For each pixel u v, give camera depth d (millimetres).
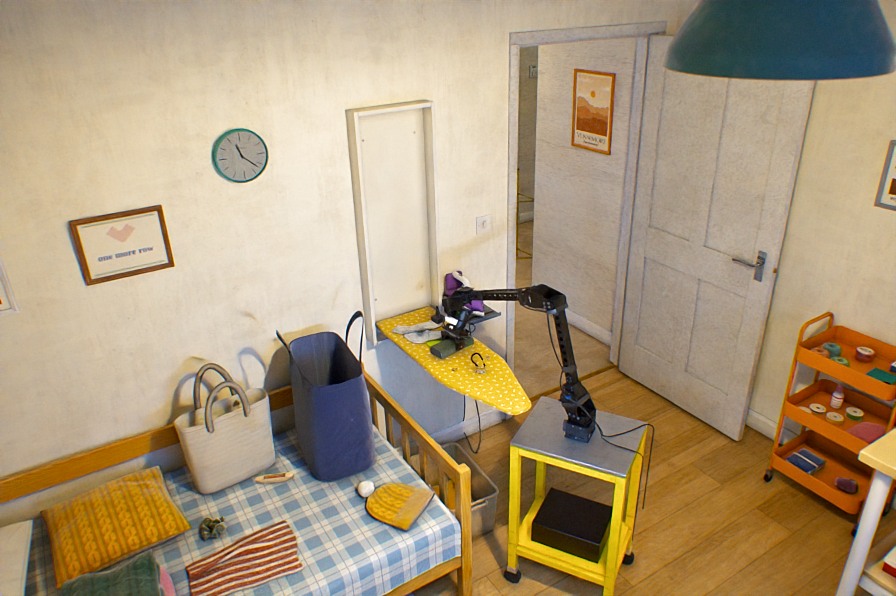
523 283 5414
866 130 2740
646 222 3658
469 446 3545
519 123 6312
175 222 2413
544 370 4208
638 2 3202
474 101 2908
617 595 2655
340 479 2613
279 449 2811
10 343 2263
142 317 2472
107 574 2055
